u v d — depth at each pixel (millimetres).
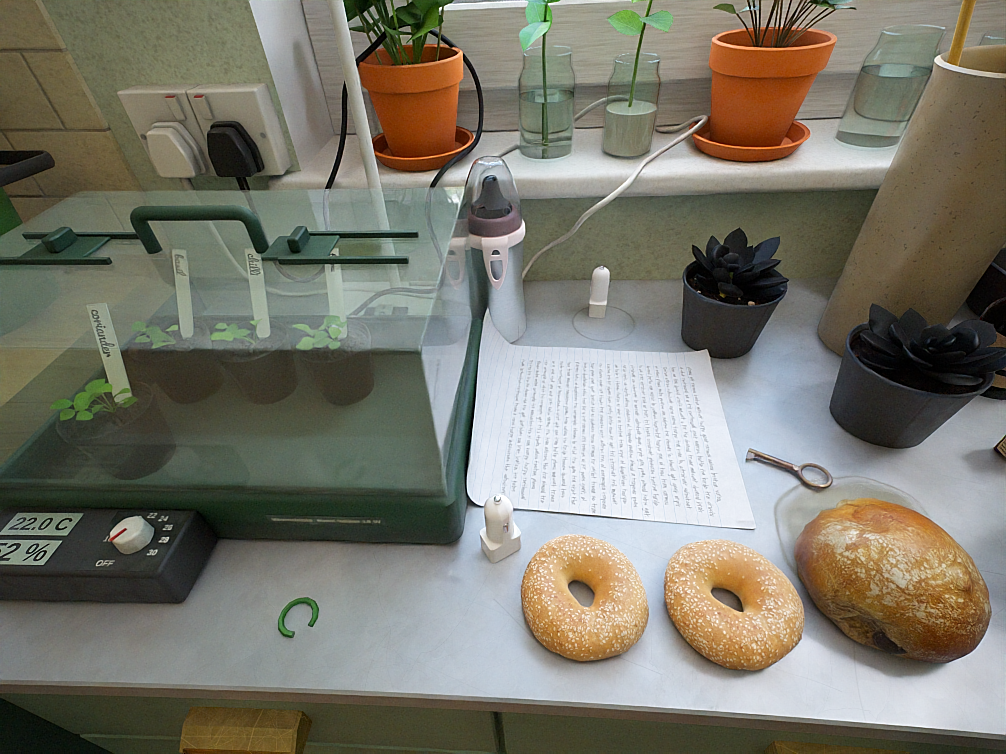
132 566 355
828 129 638
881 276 485
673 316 620
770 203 610
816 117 666
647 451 467
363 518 384
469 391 455
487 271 519
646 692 325
